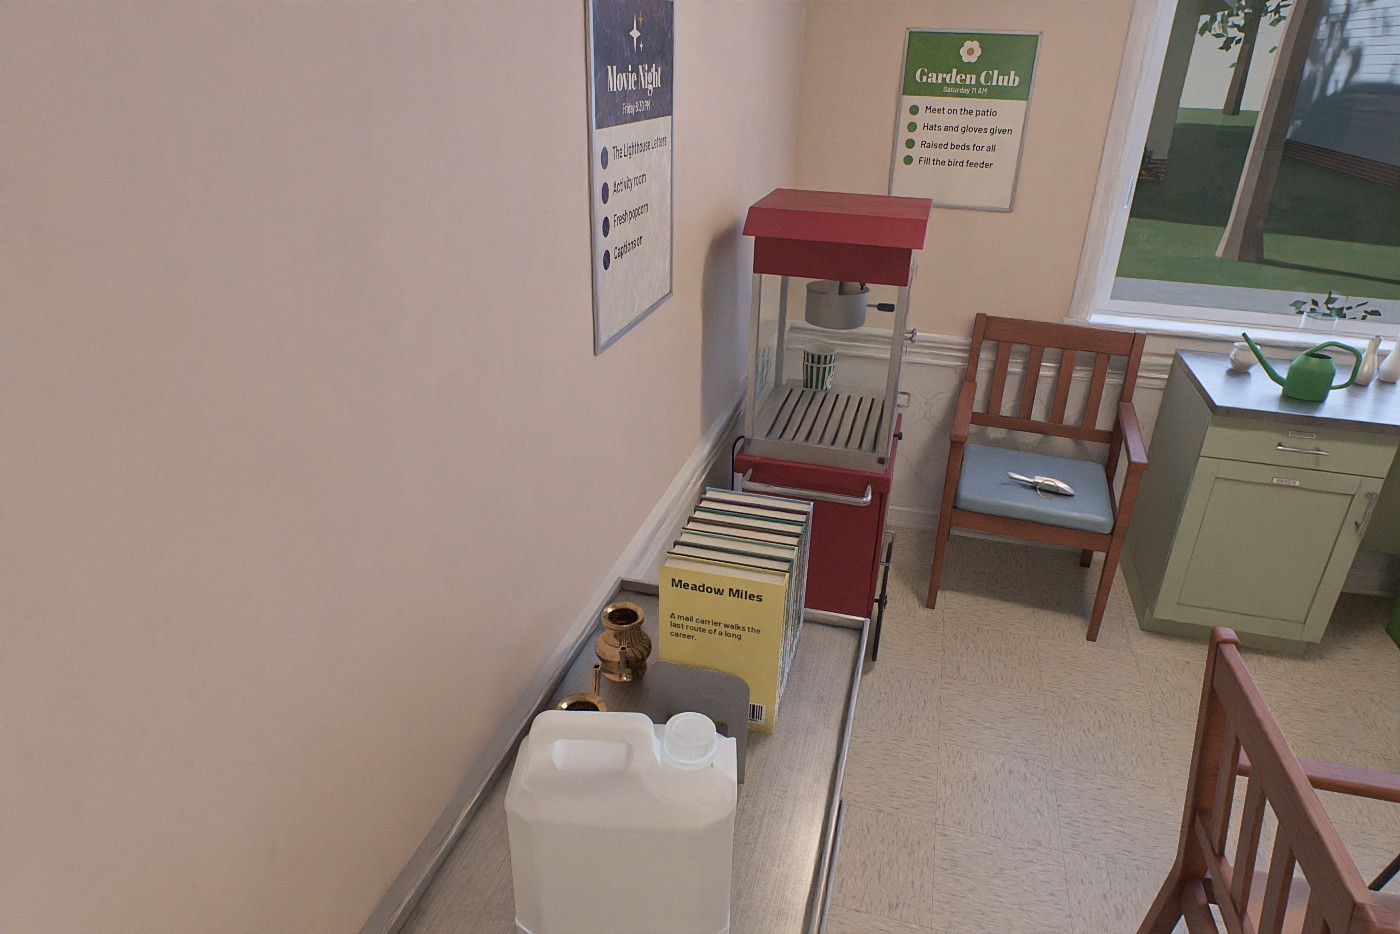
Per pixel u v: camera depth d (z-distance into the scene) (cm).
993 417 324.8
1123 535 276.9
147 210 61.5
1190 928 158.4
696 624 113.3
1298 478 261.7
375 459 91.8
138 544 64.6
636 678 127.0
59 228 55.6
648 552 192.6
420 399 98.6
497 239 110.7
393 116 86.9
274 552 78.8
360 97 81.8
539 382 128.7
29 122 52.9
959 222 310.6
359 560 91.5
